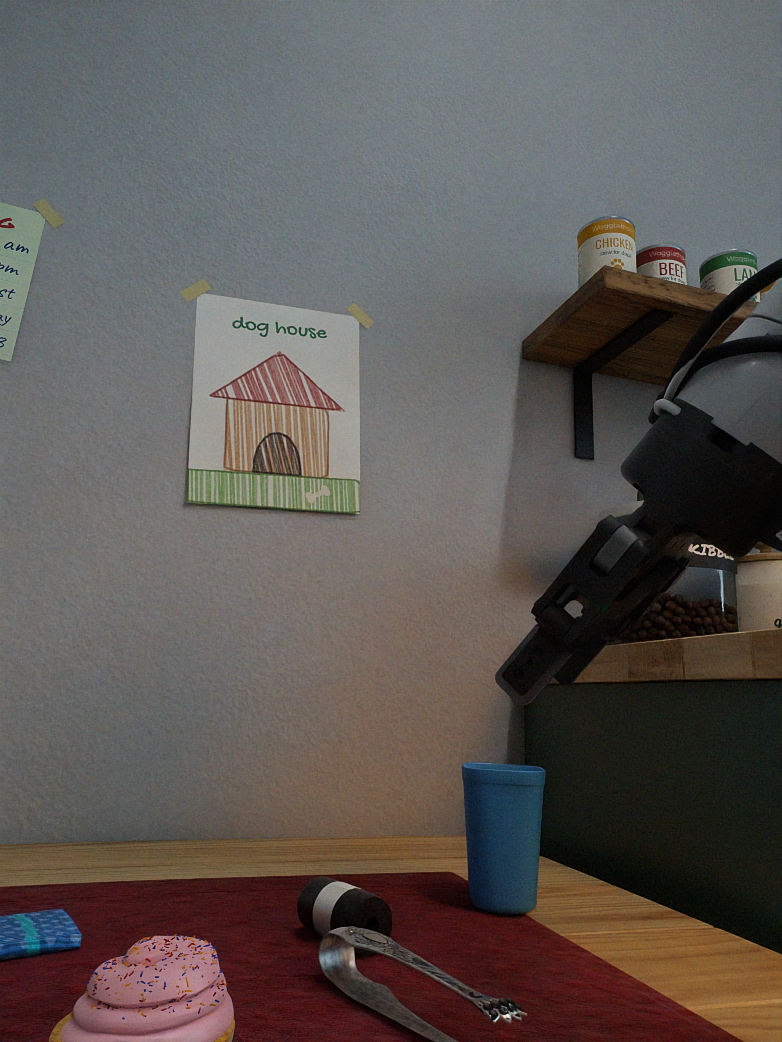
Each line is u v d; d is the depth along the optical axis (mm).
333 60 1095
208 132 1004
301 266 1004
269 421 938
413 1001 374
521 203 1149
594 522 1062
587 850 796
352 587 926
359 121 1086
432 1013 361
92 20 986
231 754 838
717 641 633
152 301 927
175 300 937
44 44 957
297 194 1026
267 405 942
